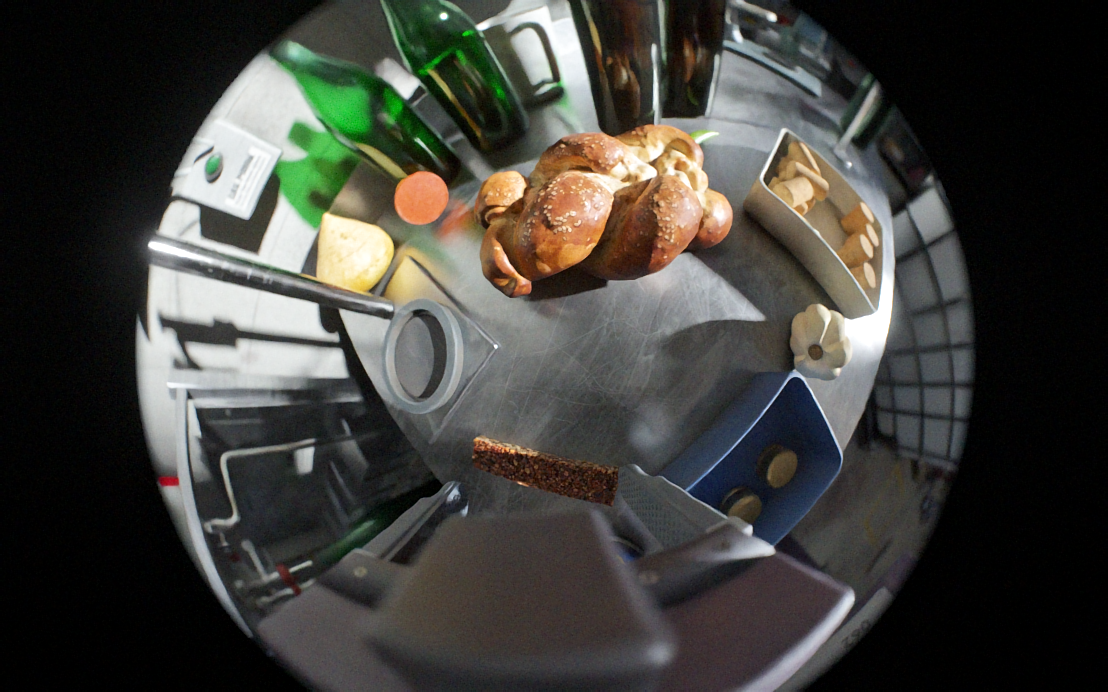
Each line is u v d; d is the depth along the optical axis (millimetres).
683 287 170
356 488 512
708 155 165
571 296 193
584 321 189
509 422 199
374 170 224
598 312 186
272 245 162
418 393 214
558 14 138
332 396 310
